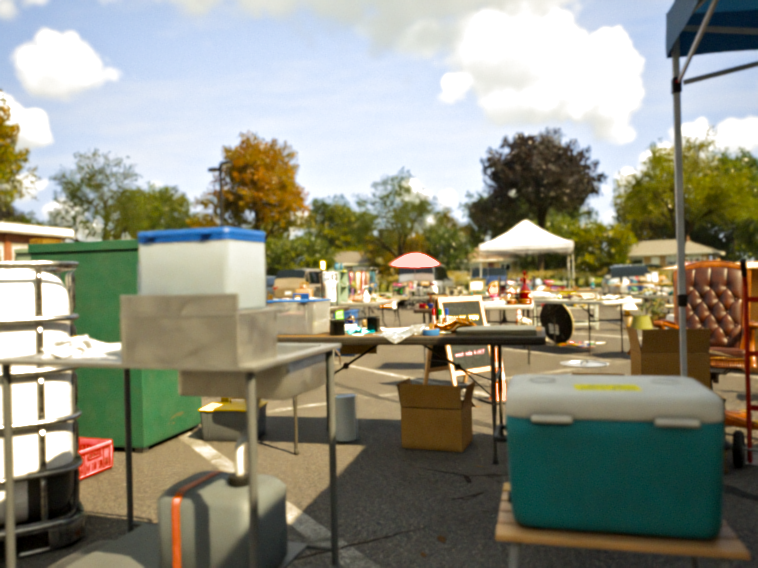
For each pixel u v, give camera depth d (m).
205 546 1.851
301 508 2.976
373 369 7.605
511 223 47.431
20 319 2.500
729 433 4.164
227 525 1.825
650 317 12.729
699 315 4.447
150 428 4.090
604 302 8.127
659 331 3.472
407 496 3.105
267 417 5.023
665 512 1.572
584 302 8.390
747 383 3.469
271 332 1.790
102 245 4.077
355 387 6.343
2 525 2.531
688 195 39.881
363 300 9.778
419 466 3.600
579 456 1.617
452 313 5.999
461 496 3.086
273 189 49.387
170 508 1.891
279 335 4.006
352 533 2.666
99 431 4.100
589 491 1.614
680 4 2.711
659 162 40.250
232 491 1.893
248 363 1.669
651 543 1.562
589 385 1.756
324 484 3.322
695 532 1.559
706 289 4.476
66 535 2.585
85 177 49.168
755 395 5.420
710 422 1.543
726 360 3.929
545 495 1.642
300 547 2.119
